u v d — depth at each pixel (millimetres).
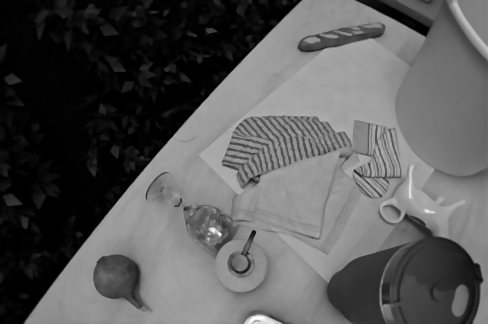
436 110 428
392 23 687
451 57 354
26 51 465
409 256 223
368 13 702
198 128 577
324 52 645
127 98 805
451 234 469
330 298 428
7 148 473
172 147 563
